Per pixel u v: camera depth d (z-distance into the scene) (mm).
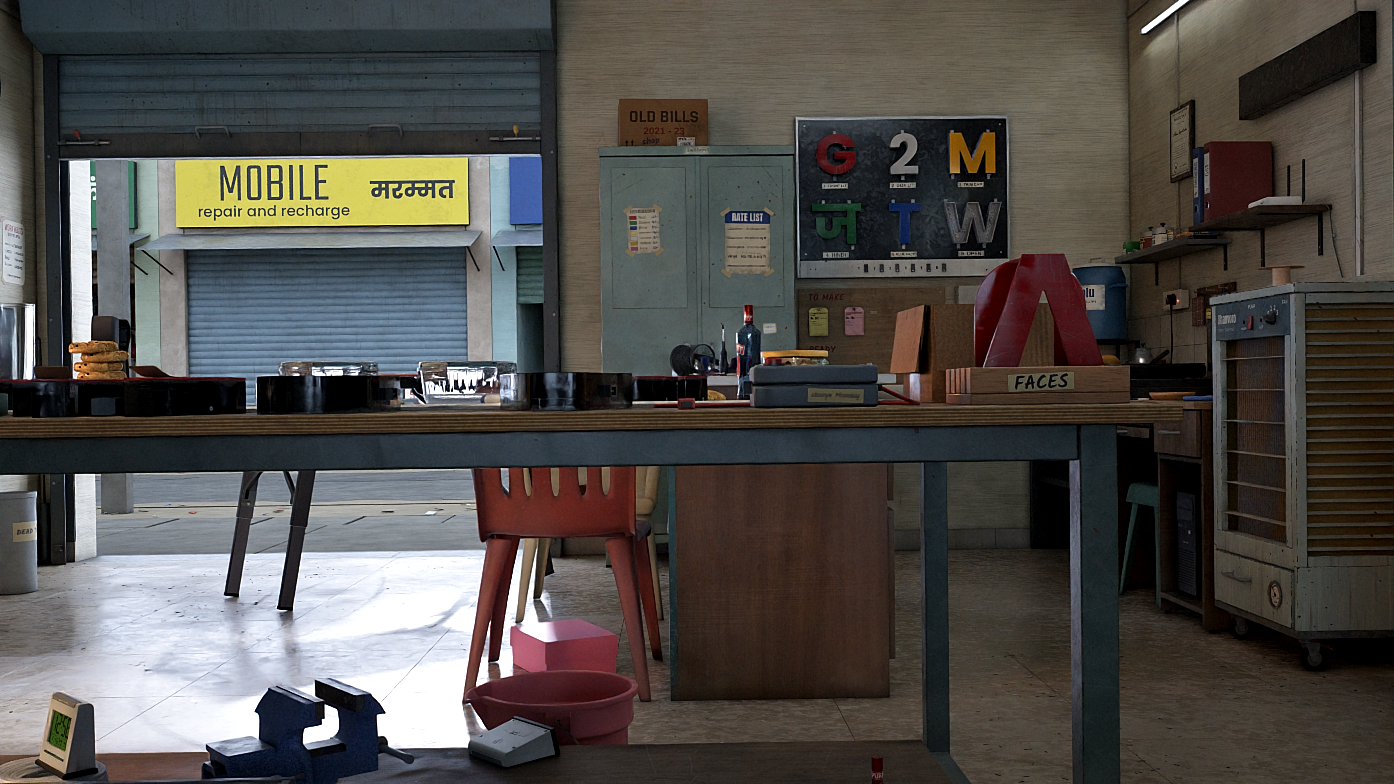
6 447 1361
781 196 6110
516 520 3550
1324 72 4534
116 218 9361
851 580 3480
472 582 5693
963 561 6173
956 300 6593
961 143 6549
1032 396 1392
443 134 6483
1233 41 5399
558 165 6598
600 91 6598
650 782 2045
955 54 6626
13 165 6339
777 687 3479
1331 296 3696
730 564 3474
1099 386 1393
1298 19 4840
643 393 1841
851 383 1372
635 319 6107
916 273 6569
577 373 1354
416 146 6481
